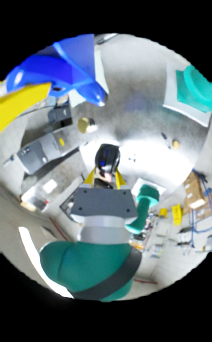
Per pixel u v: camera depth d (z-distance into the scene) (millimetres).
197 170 604
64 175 1581
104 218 75
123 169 445
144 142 275
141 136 267
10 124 487
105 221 72
